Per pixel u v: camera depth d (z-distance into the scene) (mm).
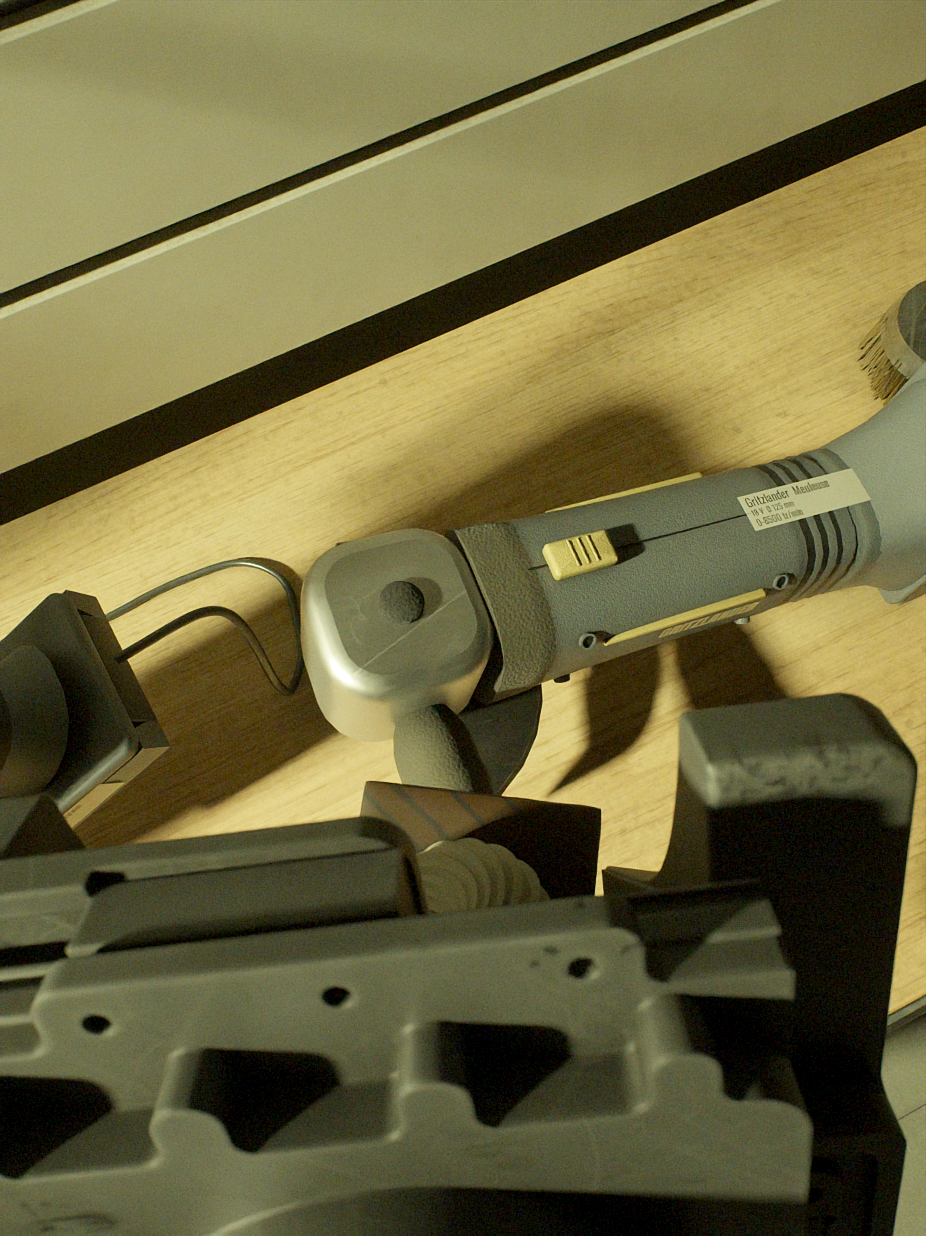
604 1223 80
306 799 427
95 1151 77
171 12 308
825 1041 106
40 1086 78
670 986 74
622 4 385
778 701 94
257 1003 74
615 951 72
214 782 433
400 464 488
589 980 74
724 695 433
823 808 89
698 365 499
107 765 326
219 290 420
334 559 322
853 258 518
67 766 333
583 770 424
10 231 350
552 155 440
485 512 475
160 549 478
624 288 520
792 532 363
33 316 387
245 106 349
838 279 514
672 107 448
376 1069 79
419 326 562
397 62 361
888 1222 113
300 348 532
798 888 94
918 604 443
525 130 419
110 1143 77
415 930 73
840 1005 103
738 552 355
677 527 354
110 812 430
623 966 73
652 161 474
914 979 385
